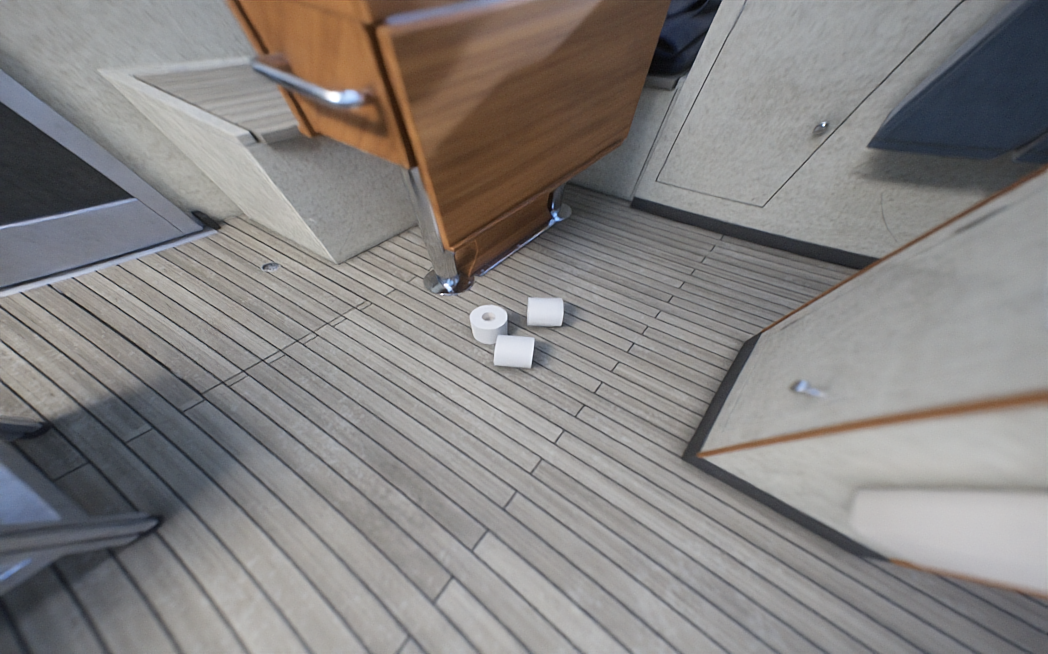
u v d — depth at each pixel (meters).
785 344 0.718
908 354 0.414
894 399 0.381
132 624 0.591
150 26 0.980
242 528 0.661
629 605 0.596
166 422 0.792
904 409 0.362
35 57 0.902
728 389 0.797
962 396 0.327
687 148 1.156
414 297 1.062
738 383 0.782
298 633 0.575
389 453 0.746
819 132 0.957
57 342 0.927
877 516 0.435
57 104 0.946
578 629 0.577
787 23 0.880
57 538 0.540
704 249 1.243
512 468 0.728
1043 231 0.413
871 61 0.860
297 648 0.566
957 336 0.381
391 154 0.588
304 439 0.765
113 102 0.995
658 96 1.132
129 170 1.044
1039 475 0.338
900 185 0.978
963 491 0.387
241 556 0.635
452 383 0.861
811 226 1.143
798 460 0.511
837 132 0.959
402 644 0.566
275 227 1.198
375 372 0.880
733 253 1.228
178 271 1.109
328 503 0.684
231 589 0.609
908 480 0.425
